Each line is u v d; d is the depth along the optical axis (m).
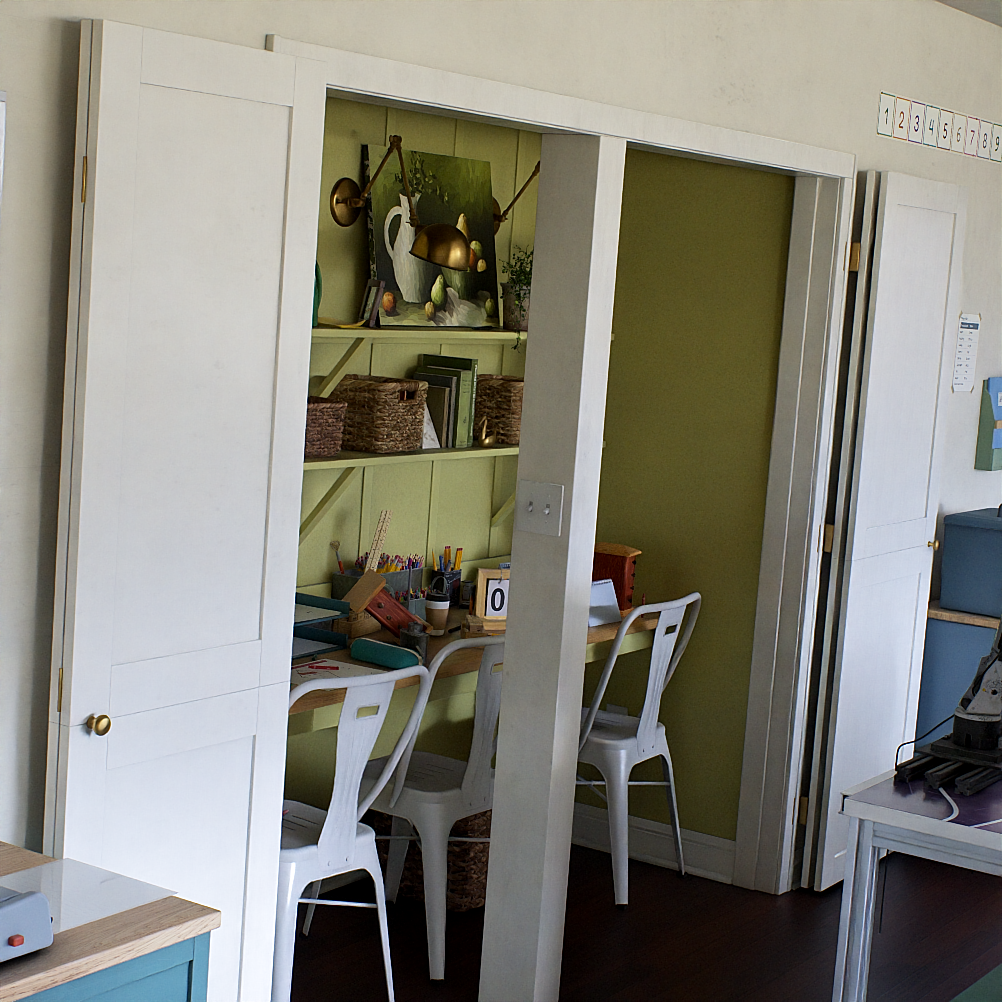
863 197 5.638
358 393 5.116
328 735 5.428
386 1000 4.709
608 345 4.530
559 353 4.481
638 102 4.534
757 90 5.014
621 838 5.507
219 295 3.298
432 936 4.832
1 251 3.018
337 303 5.222
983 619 6.148
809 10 5.202
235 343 3.346
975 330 6.509
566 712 4.582
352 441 5.137
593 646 5.600
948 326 6.031
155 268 3.167
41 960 2.620
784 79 5.132
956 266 6.024
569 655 4.560
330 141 5.114
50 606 3.197
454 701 5.926
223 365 3.328
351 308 5.274
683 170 5.773
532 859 4.603
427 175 5.424
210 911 2.858
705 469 5.792
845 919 3.857
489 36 4.012
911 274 5.751
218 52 3.212
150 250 3.152
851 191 5.527
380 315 5.227
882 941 5.392
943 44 5.983
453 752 5.956
